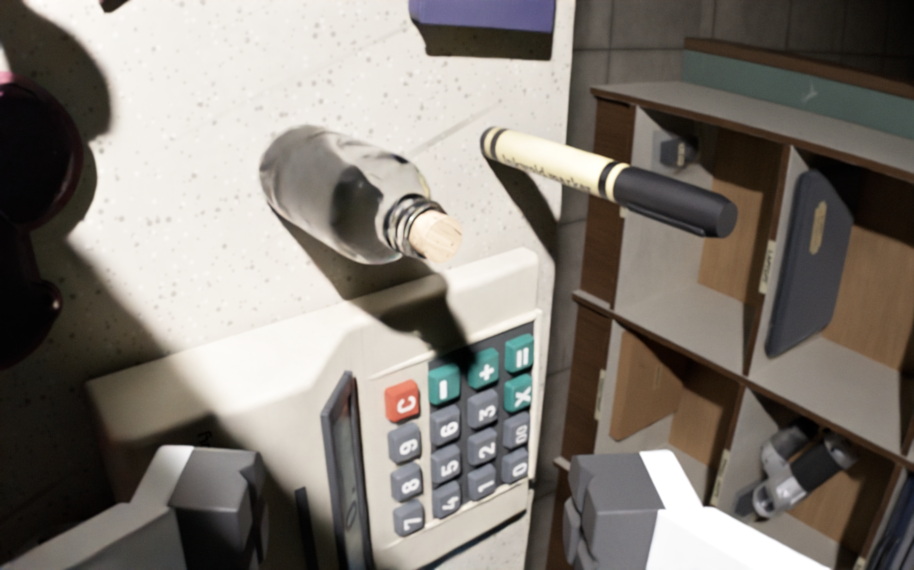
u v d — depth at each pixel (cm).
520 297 38.7
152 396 27.1
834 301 159.3
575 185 32.2
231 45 27.9
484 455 39.7
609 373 186.0
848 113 153.5
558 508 215.0
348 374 32.2
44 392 27.6
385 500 37.3
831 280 154.5
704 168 182.7
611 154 172.6
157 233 28.6
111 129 26.2
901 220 147.2
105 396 27.0
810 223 139.5
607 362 184.1
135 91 26.3
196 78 27.5
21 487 28.0
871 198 152.2
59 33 23.8
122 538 8.4
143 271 28.7
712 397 200.1
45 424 28.0
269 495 28.9
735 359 158.7
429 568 45.3
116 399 26.9
